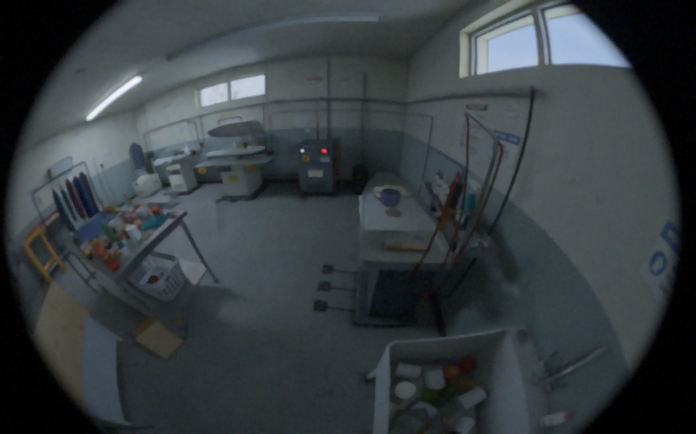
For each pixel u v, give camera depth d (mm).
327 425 687
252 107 2976
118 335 850
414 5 689
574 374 169
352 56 2348
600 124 194
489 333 529
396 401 524
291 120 3135
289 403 815
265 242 2271
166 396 590
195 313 1339
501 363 458
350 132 3222
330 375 1030
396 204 1127
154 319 927
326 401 852
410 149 2740
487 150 927
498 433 210
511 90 522
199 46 1053
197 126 3168
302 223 2639
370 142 3306
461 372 589
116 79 848
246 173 3051
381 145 3321
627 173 142
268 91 2789
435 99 1608
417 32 1220
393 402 524
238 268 1880
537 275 538
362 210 1112
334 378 1011
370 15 934
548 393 214
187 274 1444
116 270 639
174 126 3124
